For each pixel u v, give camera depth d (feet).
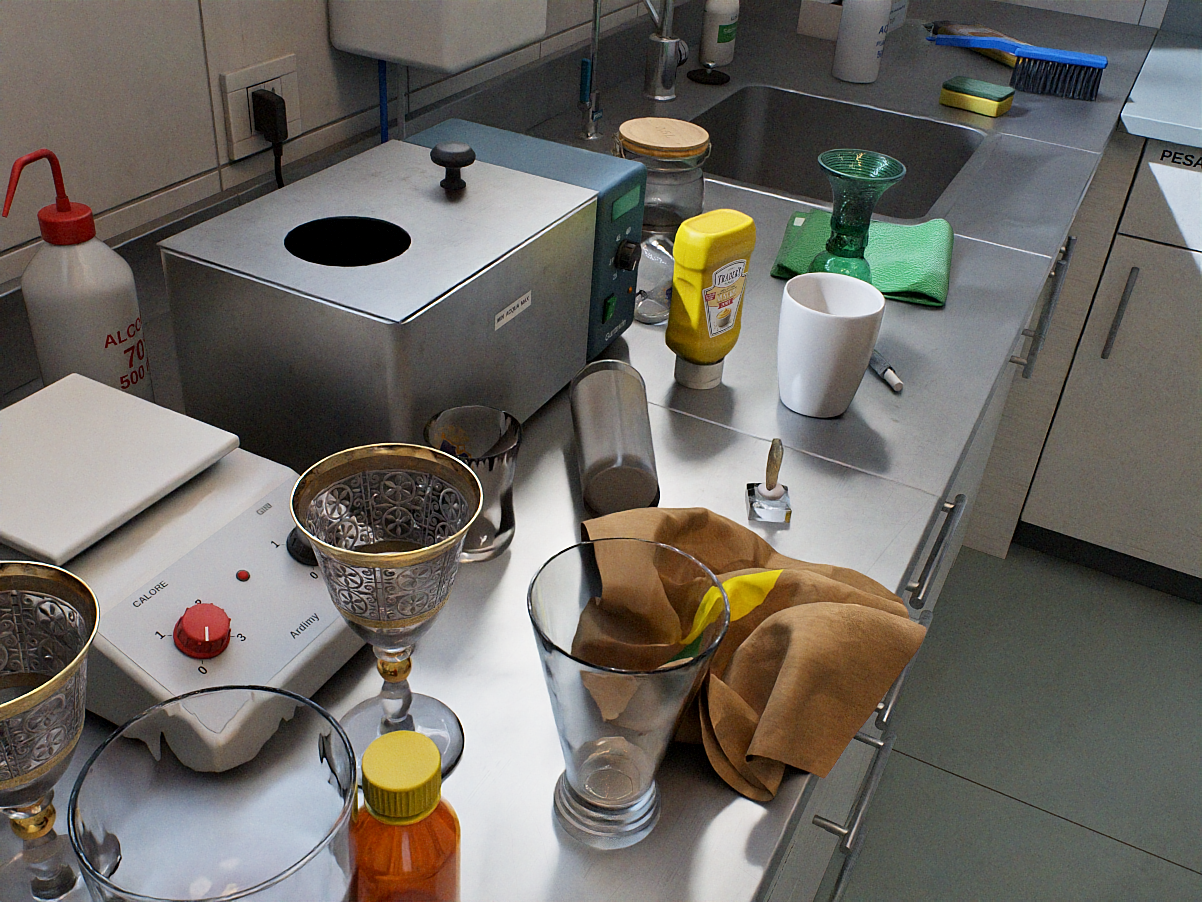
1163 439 6.666
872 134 5.704
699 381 3.214
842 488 2.872
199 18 3.243
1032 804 5.843
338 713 2.141
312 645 2.093
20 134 2.845
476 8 3.590
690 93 5.625
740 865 1.923
